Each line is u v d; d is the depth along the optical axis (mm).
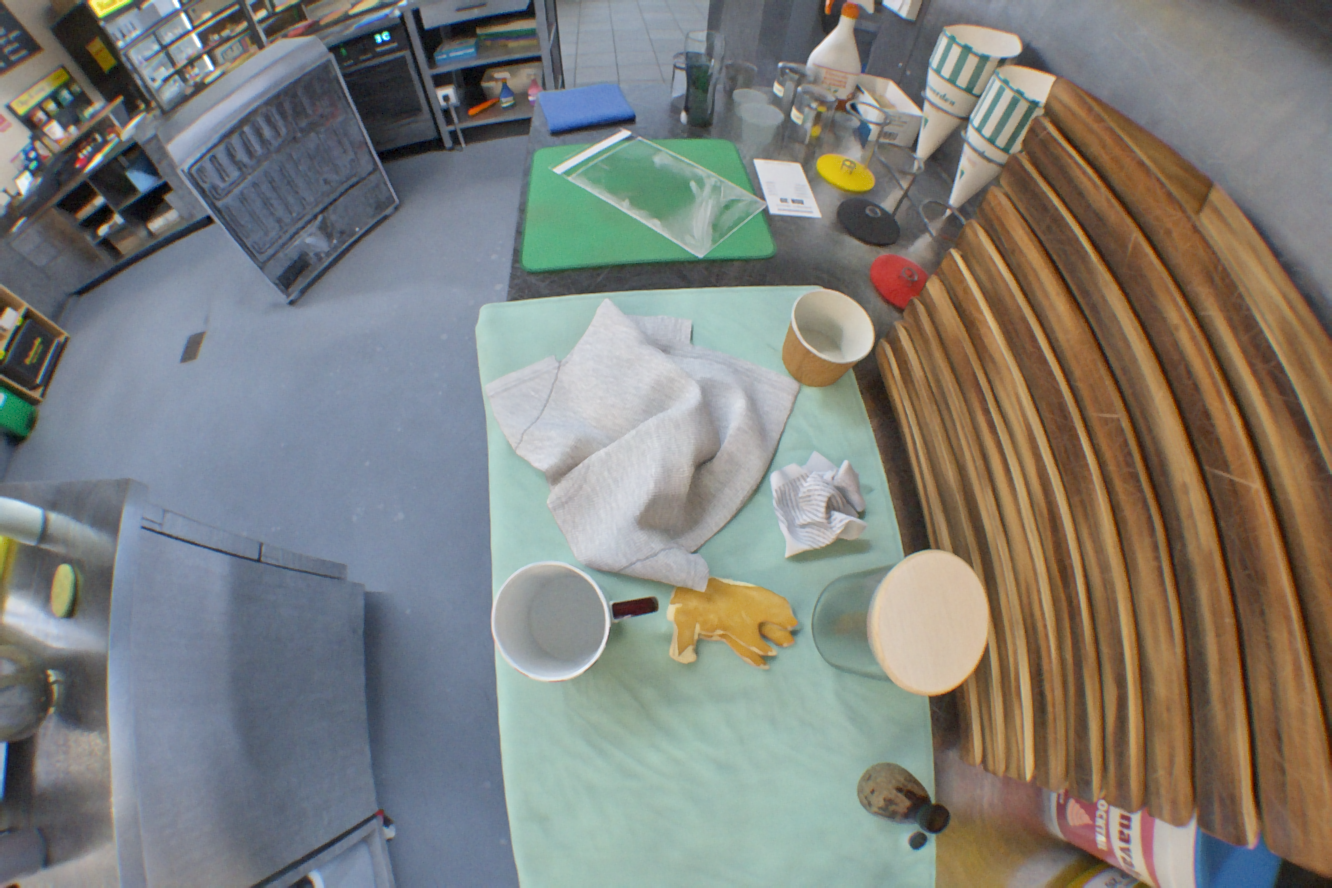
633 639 353
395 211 1871
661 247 534
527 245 533
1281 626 55
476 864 831
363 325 1575
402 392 1451
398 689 1048
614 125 669
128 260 1867
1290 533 59
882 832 270
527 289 507
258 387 1450
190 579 483
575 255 526
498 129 2168
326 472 1316
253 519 1225
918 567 255
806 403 451
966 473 318
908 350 390
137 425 1350
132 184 1528
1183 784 77
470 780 952
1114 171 139
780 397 448
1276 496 68
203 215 1841
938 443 354
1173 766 86
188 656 428
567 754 310
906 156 673
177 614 432
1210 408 105
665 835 280
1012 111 378
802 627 359
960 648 231
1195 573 108
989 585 285
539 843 271
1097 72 284
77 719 210
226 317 1615
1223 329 94
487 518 1279
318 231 1540
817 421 443
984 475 300
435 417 1413
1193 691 92
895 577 253
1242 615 76
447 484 1319
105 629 282
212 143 906
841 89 670
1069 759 164
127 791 207
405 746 976
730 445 402
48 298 1475
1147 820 131
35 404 1365
